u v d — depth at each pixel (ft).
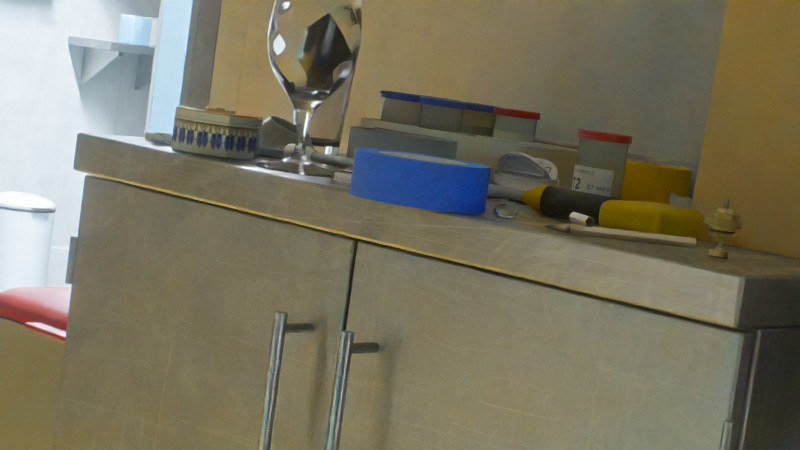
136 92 21.371
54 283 20.827
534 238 4.404
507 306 4.520
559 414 4.394
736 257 4.429
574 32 6.793
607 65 6.680
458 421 4.623
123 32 20.279
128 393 5.578
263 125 5.775
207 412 5.313
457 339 4.634
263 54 8.014
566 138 6.805
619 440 4.265
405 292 4.767
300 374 5.039
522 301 4.486
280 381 5.096
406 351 4.758
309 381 5.013
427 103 6.021
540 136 6.894
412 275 4.751
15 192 19.519
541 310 4.443
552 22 6.869
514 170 5.532
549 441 4.413
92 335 5.715
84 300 5.750
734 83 4.820
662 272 4.136
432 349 4.693
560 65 6.836
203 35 8.293
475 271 4.599
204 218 5.348
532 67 6.932
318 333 4.993
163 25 19.209
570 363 4.375
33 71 20.178
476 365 4.586
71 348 5.792
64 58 20.478
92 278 5.724
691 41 6.421
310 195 4.962
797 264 4.477
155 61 19.285
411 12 7.388
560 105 6.830
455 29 7.216
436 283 4.690
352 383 4.895
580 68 6.768
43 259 19.475
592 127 6.721
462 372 4.618
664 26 6.505
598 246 4.268
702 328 4.111
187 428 5.375
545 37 6.891
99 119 21.012
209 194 5.261
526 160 5.453
